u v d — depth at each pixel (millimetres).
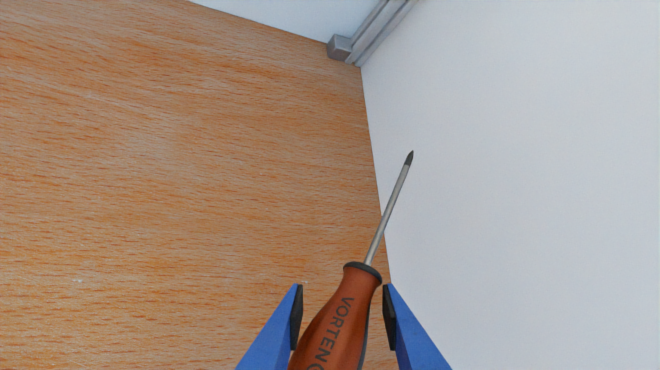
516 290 409
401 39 612
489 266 439
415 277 536
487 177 453
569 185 374
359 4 620
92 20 508
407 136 578
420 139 554
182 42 557
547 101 400
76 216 424
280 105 597
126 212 448
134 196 457
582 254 358
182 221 472
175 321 432
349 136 639
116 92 490
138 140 482
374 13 626
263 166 548
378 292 562
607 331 335
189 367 423
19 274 385
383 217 202
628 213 331
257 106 578
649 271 315
